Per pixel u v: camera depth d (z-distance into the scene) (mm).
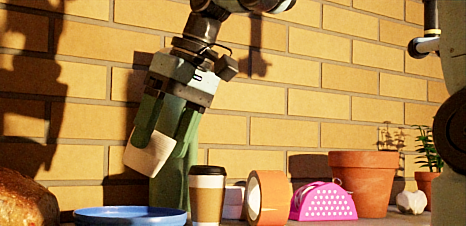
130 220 817
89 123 1050
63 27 1027
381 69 1576
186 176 1036
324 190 1141
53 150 1008
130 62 1106
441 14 549
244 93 1275
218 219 929
